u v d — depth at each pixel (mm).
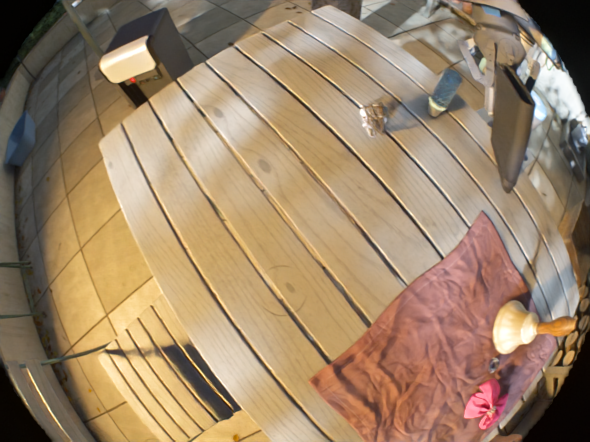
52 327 1046
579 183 993
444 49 1331
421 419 259
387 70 407
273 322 317
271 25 1465
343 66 415
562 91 907
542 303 276
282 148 378
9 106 1372
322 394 285
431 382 274
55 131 1449
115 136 419
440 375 275
